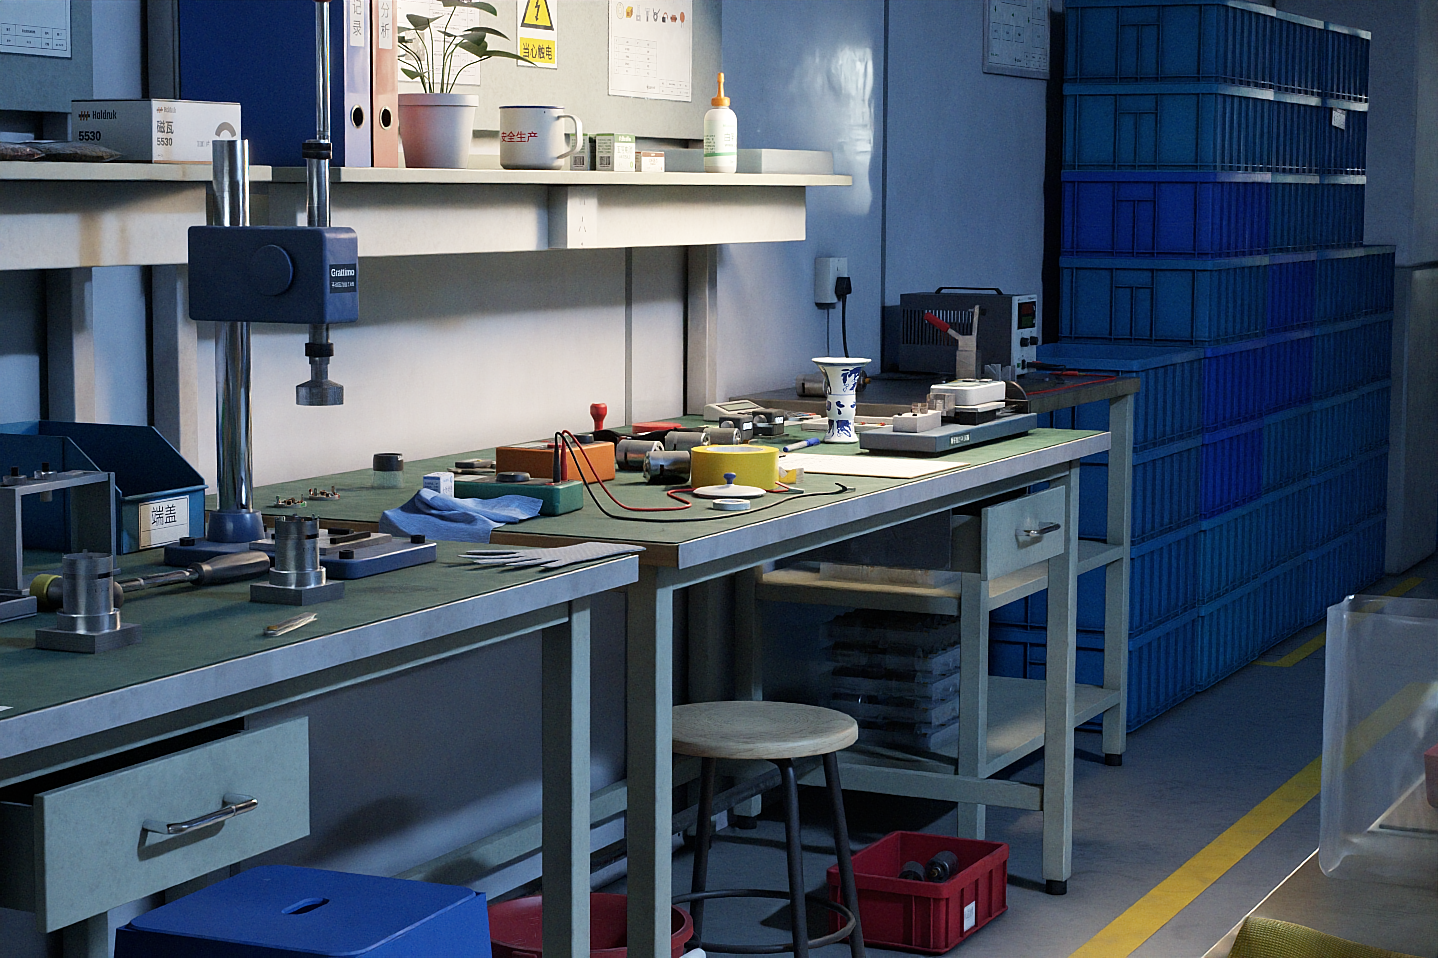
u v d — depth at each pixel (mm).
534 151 3683
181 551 2798
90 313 3167
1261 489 6721
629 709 3092
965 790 4546
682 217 4174
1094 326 6311
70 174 2740
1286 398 6936
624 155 3868
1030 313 5429
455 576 2743
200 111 2962
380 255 3409
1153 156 6211
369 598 2593
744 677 4905
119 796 2161
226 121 3006
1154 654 5967
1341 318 7417
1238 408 6474
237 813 2247
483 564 2831
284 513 3260
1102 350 6275
